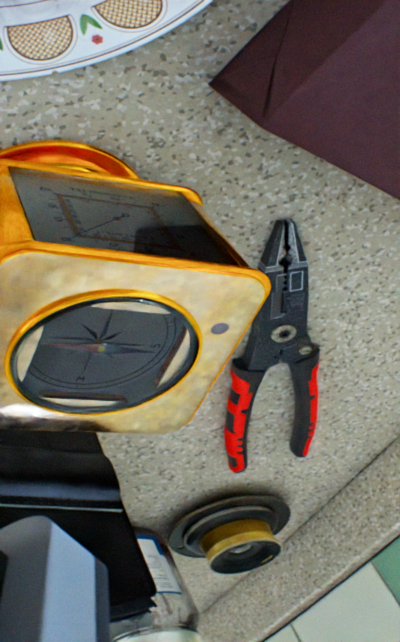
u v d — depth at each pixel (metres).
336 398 0.500
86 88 0.302
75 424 0.282
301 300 0.413
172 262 0.245
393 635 0.515
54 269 0.231
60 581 0.054
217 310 0.263
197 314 0.262
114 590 0.334
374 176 0.307
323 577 0.571
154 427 0.297
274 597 0.606
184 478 0.513
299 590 0.587
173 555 0.582
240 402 0.450
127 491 0.505
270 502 0.539
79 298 0.240
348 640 0.545
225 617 0.645
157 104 0.318
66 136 0.316
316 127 0.283
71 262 0.231
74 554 0.060
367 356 0.479
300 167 0.363
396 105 0.285
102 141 0.323
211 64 0.311
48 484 0.369
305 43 0.275
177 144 0.335
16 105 0.298
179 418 0.297
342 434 0.531
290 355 0.438
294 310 0.417
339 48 0.260
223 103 0.327
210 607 0.665
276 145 0.350
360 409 0.516
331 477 0.567
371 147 0.296
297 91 0.269
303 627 0.584
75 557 0.059
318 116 0.279
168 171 0.344
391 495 0.543
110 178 0.291
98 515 0.372
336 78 0.269
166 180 0.347
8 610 0.051
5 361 0.248
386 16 0.255
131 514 0.525
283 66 0.279
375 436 0.545
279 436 0.510
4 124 0.303
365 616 0.540
